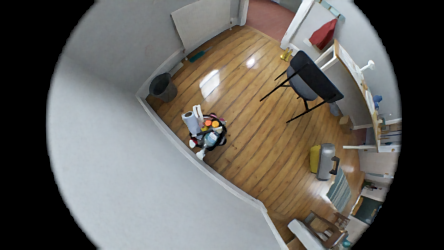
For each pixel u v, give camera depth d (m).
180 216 0.275
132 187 0.226
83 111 0.167
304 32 0.768
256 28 1.381
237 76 1.198
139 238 0.087
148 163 0.415
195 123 0.750
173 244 0.137
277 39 1.340
